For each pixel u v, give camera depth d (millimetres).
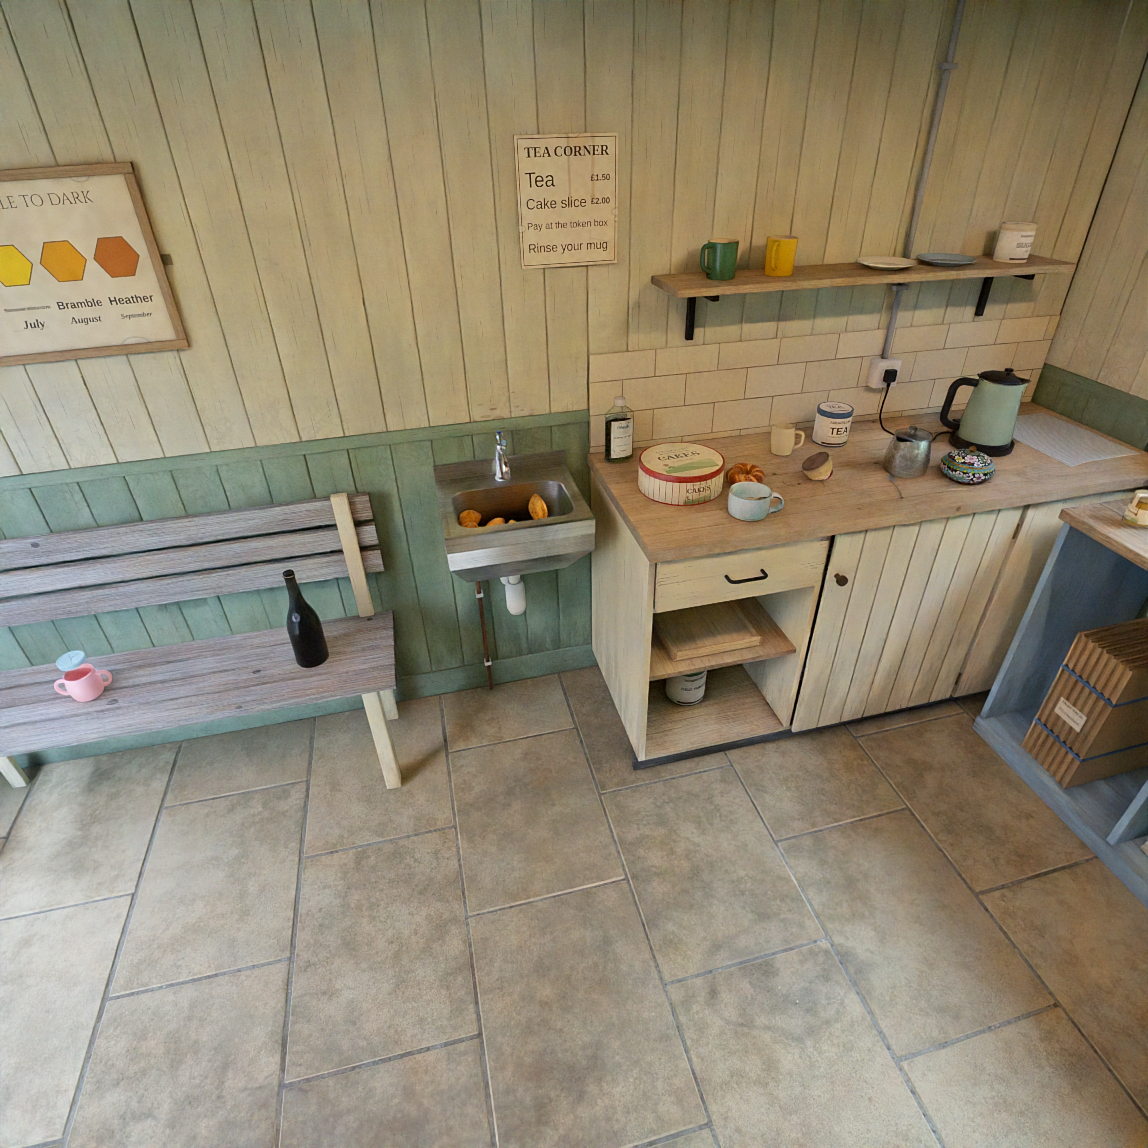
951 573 1924
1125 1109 1369
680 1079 1449
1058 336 2250
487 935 1725
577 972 1644
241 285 1621
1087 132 1913
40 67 1321
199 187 1496
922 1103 1398
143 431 1745
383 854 1928
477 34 1468
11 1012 1577
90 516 1829
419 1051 1509
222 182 1502
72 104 1364
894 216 1916
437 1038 1529
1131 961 1620
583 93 1577
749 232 1845
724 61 1608
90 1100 1428
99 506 1821
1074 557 1884
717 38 1578
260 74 1415
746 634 2050
